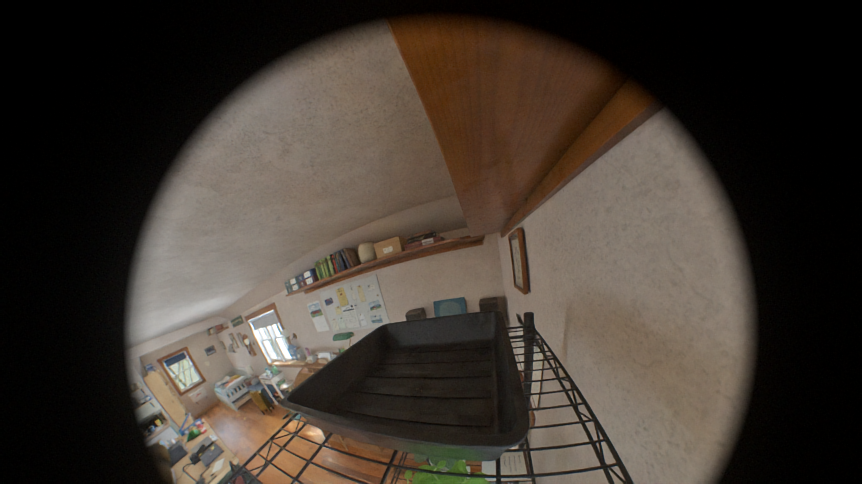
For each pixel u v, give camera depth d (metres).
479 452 0.116
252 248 0.826
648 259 0.124
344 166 0.503
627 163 0.107
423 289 1.668
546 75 0.068
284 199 0.543
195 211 0.302
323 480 1.504
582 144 0.143
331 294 1.903
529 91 0.087
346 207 0.864
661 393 0.118
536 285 0.574
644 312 0.142
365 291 1.792
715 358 0.063
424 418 0.192
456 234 1.409
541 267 0.491
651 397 0.132
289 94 0.168
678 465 0.081
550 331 0.492
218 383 3.271
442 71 0.070
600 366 0.244
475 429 0.166
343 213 0.930
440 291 1.642
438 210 1.203
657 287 0.119
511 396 0.133
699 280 0.073
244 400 3.169
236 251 0.744
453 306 1.642
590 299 0.260
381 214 1.152
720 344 0.059
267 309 2.308
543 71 0.065
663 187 0.081
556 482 0.404
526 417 0.105
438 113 0.115
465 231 1.384
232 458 0.883
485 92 0.092
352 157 0.468
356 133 0.361
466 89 0.088
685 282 0.086
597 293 0.236
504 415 0.150
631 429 0.158
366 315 1.908
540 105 0.102
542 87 0.081
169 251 0.357
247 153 0.251
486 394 0.209
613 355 0.208
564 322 0.385
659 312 0.121
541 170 0.251
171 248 0.353
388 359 0.362
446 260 1.516
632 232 0.137
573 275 0.307
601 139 0.112
